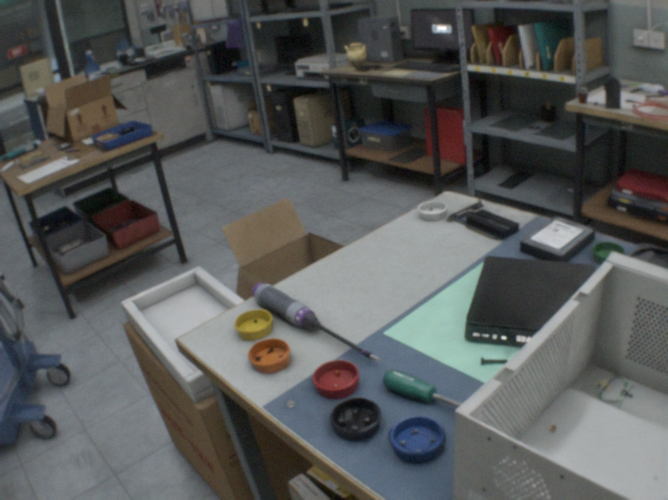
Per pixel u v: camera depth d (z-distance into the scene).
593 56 2.469
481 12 3.011
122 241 2.772
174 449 1.767
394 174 3.739
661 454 0.573
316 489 1.152
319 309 1.025
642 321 0.678
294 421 0.773
